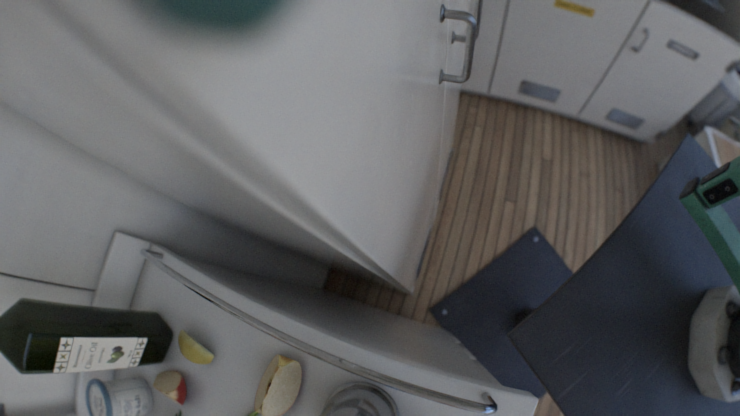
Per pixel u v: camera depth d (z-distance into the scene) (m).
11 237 0.154
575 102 1.126
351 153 0.129
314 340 0.280
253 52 0.054
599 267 0.273
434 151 0.477
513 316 1.039
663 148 1.136
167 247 0.417
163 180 0.183
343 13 0.083
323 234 0.174
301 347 0.232
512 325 1.028
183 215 0.441
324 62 0.083
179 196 0.291
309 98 0.083
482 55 1.113
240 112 0.057
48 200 0.199
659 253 0.258
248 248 0.660
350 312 0.645
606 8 0.630
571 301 0.269
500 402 0.227
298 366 0.262
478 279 1.117
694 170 0.277
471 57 0.281
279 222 0.167
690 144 0.291
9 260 0.152
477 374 0.329
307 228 0.153
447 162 1.005
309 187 0.100
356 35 0.097
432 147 0.434
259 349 0.286
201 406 0.270
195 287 0.272
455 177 1.302
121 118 0.060
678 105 0.784
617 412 0.210
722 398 0.142
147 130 0.064
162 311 0.324
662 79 0.736
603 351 0.241
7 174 0.140
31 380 0.164
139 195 0.341
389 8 0.118
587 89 1.017
